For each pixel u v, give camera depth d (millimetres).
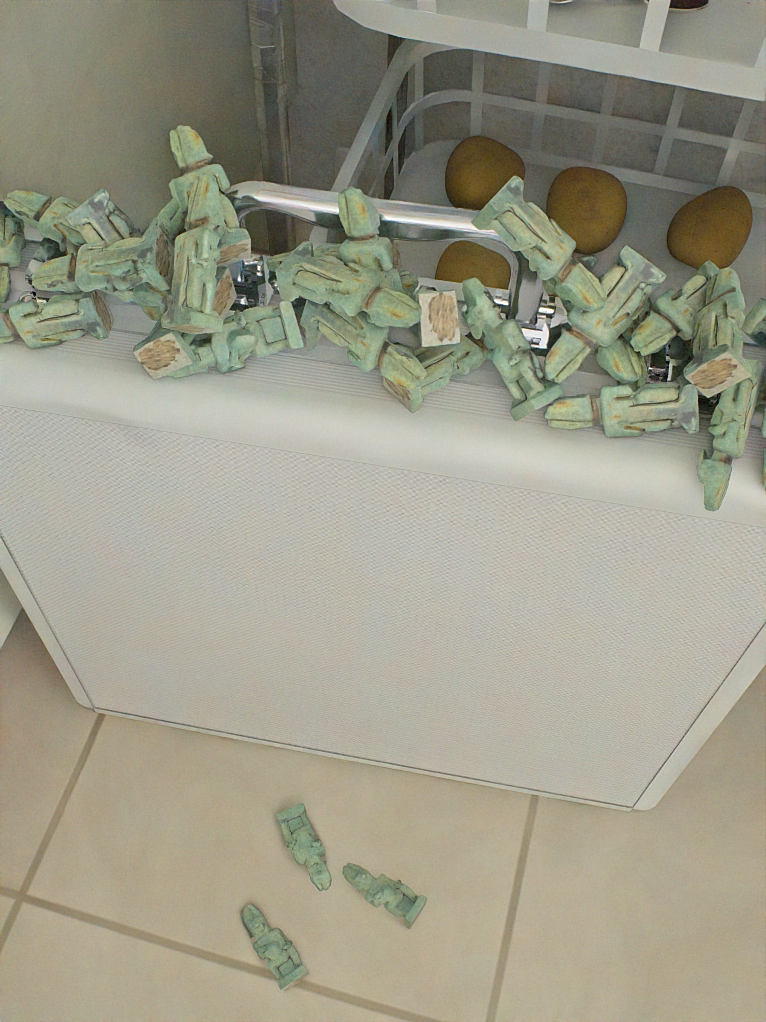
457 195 794
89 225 394
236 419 396
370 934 637
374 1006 614
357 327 376
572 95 859
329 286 367
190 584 515
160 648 588
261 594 509
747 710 724
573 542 420
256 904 646
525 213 361
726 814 682
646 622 462
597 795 652
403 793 688
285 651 559
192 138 384
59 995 614
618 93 846
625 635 475
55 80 519
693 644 471
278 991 618
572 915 645
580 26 487
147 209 666
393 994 618
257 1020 608
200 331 369
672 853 667
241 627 545
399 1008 613
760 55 445
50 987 616
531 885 655
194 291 357
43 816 675
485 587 463
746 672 482
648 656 488
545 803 685
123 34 577
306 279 369
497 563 444
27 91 496
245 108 799
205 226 359
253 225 1001
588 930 640
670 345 399
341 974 624
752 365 363
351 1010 612
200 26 678
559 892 653
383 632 519
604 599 452
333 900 648
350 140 958
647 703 530
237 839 669
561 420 385
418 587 474
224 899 648
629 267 373
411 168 857
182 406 397
